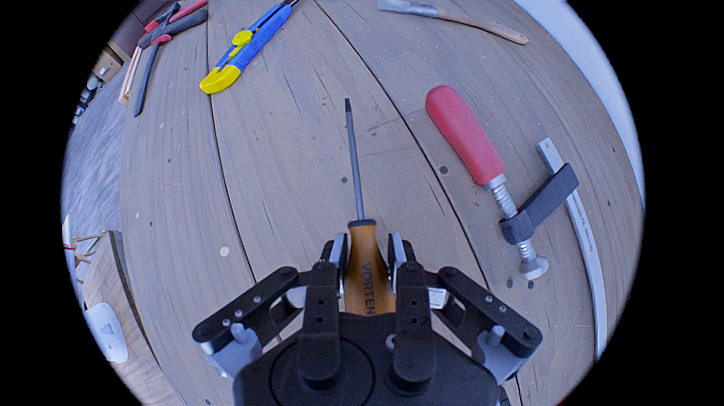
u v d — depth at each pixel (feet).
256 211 0.565
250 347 0.219
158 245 0.569
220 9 0.831
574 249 0.471
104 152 4.135
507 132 0.561
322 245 0.536
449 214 0.528
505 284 0.479
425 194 0.543
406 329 0.207
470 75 0.609
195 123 0.649
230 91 0.662
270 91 0.644
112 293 0.872
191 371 0.476
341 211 0.549
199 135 0.635
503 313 0.222
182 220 0.578
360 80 0.626
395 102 0.604
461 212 0.527
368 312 0.396
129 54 1.255
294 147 0.593
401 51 0.644
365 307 0.399
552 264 0.473
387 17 0.690
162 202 0.598
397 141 0.576
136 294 0.539
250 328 0.265
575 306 0.432
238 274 0.534
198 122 0.648
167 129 0.662
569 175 0.462
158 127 0.671
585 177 0.510
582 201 0.497
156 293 0.536
